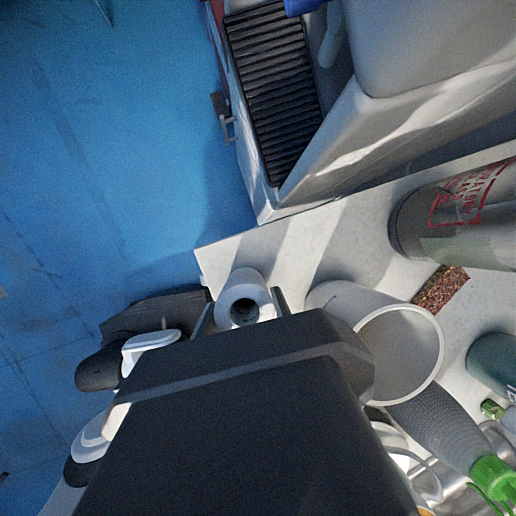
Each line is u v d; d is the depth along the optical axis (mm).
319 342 69
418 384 133
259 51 275
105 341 768
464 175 143
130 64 763
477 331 241
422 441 193
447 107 134
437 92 105
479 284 229
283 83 284
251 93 282
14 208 813
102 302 922
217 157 856
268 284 202
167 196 865
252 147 414
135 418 61
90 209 843
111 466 50
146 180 844
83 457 303
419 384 132
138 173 836
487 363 221
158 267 918
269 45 273
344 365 70
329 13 140
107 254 884
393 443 244
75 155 800
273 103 287
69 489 294
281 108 290
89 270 889
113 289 916
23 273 863
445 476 258
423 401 201
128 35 745
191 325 813
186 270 934
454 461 170
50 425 1011
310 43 279
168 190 861
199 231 907
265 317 128
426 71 80
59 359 951
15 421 988
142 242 890
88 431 337
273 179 307
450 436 176
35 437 1015
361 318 118
